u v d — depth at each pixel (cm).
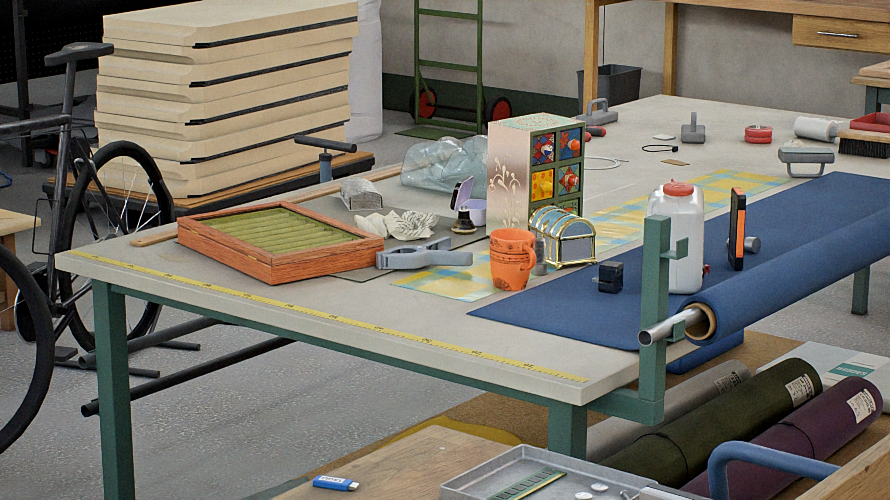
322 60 723.3
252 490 429.3
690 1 707.6
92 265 318.3
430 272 312.5
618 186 379.5
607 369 261.3
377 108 851.4
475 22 878.9
